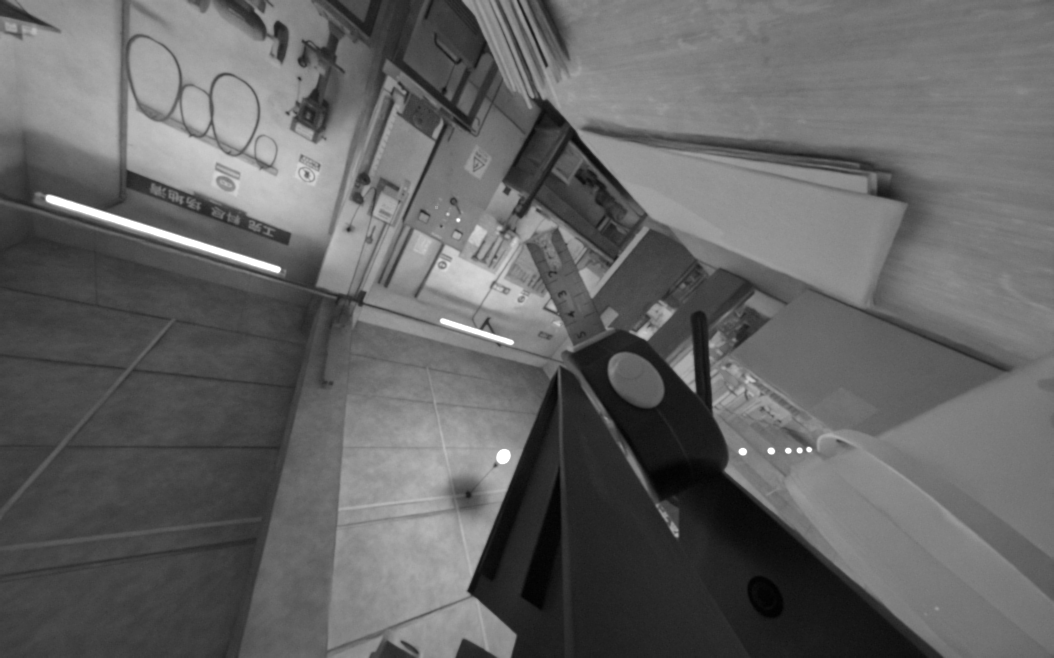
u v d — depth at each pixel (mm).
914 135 150
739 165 245
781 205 257
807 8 132
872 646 53
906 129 150
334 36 2004
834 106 163
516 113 2609
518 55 253
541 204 2863
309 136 2102
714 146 261
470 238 3503
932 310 275
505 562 64
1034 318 206
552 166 1463
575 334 120
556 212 3010
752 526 80
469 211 3009
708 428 84
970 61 114
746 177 254
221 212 2541
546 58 252
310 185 2649
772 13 142
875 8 117
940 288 240
